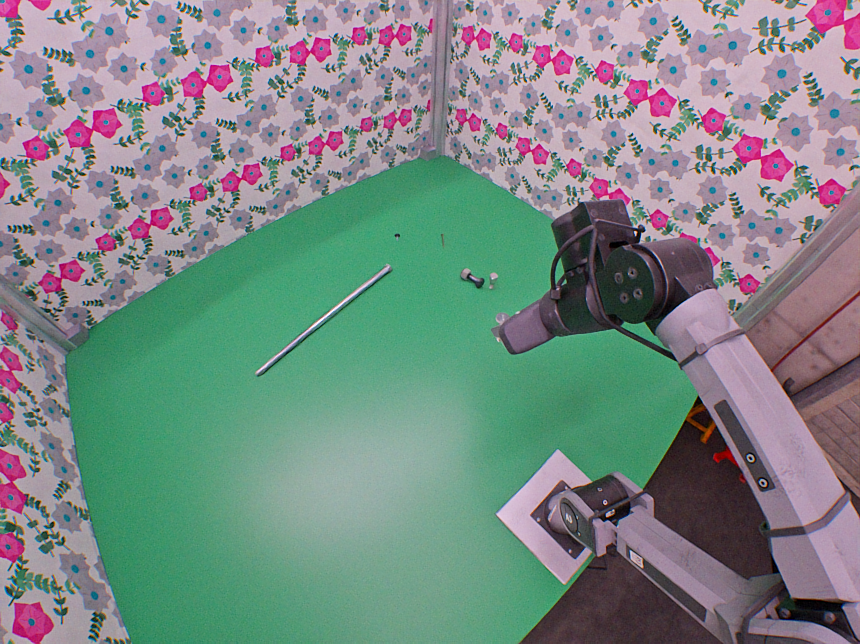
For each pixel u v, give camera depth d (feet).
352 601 1.319
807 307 3.572
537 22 1.971
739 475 4.050
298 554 1.427
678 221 2.063
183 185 2.085
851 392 3.274
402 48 2.499
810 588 0.362
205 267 2.515
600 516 1.126
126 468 1.563
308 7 1.816
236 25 1.621
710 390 0.596
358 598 1.329
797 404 4.008
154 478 1.557
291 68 2.061
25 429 1.241
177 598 1.219
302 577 1.365
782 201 1.446
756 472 0.493
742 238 1.750
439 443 1.804
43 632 0.711
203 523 1.458
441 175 3.333
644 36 1.543
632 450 1.779
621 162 2.169
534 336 1.209
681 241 0.730
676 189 1.956
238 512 1.515
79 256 1.786
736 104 1.386
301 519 1.529
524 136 2.691
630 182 2.201
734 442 0.543
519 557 1.462
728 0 1.107
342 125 2.683
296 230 2.783
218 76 1.771
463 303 2.370
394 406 1.920
